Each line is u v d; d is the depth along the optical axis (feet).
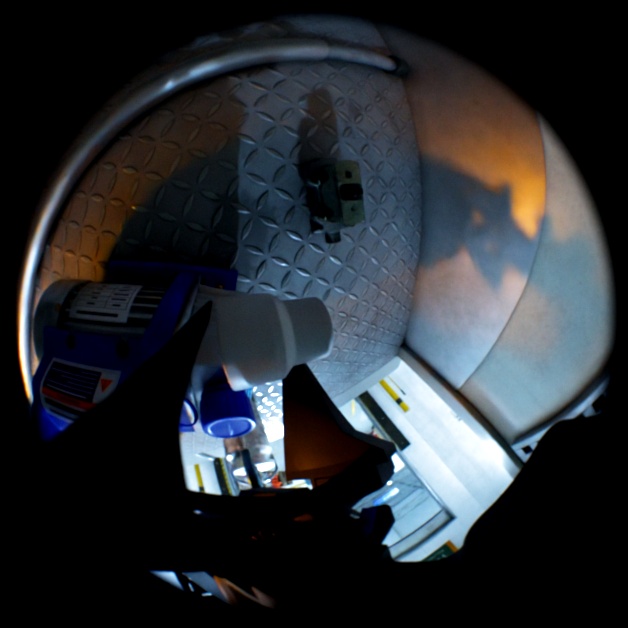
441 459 5.488
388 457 0.182
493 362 0.795
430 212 0.877
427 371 1.490
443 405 7.829
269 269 0.731
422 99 0.324
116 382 0.179
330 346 0.269
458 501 3.058
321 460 0.224
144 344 0.209
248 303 0.220
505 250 0.512
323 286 0.911
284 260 0.740
